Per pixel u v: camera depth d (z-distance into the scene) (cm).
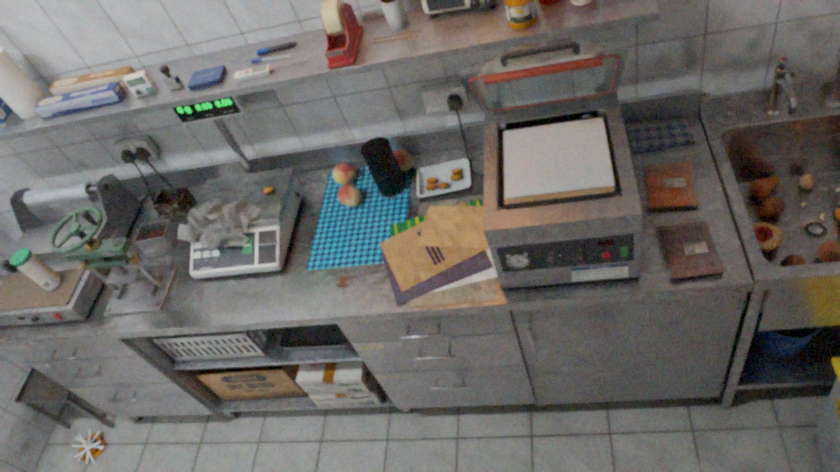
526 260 161.4
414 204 207.0
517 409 244.8
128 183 247.1
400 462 243.1
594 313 177.0
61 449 289.5
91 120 191.1
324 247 204.9
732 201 174.0
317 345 227.0
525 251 159.1
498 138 178.6
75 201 258.9
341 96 207.3
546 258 160.9
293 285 197.7
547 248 157.5
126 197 237.7
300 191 221.4
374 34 176.7
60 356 228.2
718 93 194.9
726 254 164.1
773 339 201.9
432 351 202.3
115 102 191.0
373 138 203.6
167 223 223.1
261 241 201.7
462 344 197.0
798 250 187.4
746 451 212.6
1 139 200.7
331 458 251.7
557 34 155.9
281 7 182.2
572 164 163.4
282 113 215.1
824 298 161.5
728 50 182.4
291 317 189.4
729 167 182.3
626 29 179.7
